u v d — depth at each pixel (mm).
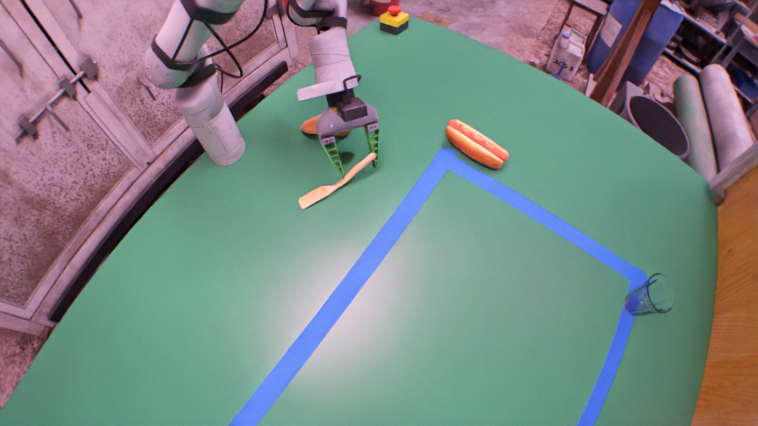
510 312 519
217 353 471
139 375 431
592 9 1957
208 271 545
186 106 498
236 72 1360
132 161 1061
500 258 570
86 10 605
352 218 608
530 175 664
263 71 1501
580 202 632
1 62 440
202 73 484
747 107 2390
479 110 759
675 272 542
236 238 581
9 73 475
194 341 477
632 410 407
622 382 437
